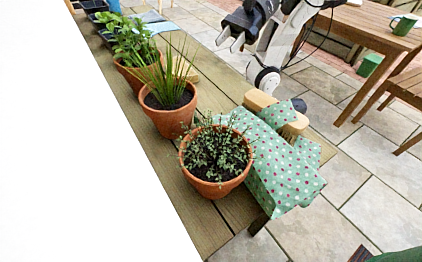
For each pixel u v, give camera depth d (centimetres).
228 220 32.0
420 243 106.7
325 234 107.3
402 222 113.8
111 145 7.8
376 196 123.8
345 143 152.5
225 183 25.0
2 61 10.4
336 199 121.1
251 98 45.8
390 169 138.3
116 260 5.2
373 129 164.7
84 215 5.8
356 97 141.0
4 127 7.5
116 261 5.2
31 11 16.0
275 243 102.9
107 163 7.2
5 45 11.6
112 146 7.8
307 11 71.8
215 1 380.4
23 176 6.3
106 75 57.4
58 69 10.9
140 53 49.7
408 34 117.1
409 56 151.8
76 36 14.3
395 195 125.0
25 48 11.8
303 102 127.9
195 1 373.7
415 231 110.8
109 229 5.7
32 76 10.0
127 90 53.2
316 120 168.1
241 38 50.8
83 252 5.2
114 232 5.6
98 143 7.8
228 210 33.1
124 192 6.5
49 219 5.5
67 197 6.1
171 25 83.3
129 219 6.0
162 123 36.8
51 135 7.6
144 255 5.4
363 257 100.1
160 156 39.6
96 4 73.9
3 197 5.7
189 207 33.1
